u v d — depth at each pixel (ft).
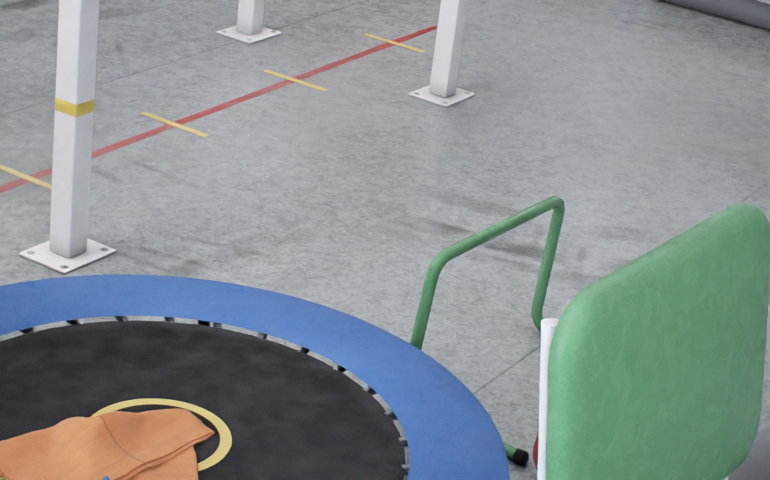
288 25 16.099
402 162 13.193
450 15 14.380
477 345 10.506
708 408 5.577
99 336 8.599
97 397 8.045
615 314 4.961
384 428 8.092
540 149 13.821
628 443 5.143
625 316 5.009
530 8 17.630
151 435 7.731
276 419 8.055
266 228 11.745
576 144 14.031
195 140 13.102
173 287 9.073
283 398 8.245
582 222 12.514
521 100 14.893
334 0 17.048
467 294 11.157
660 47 16.890
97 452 7.428
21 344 8.419
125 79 14.182
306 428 8.012
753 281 5.720
